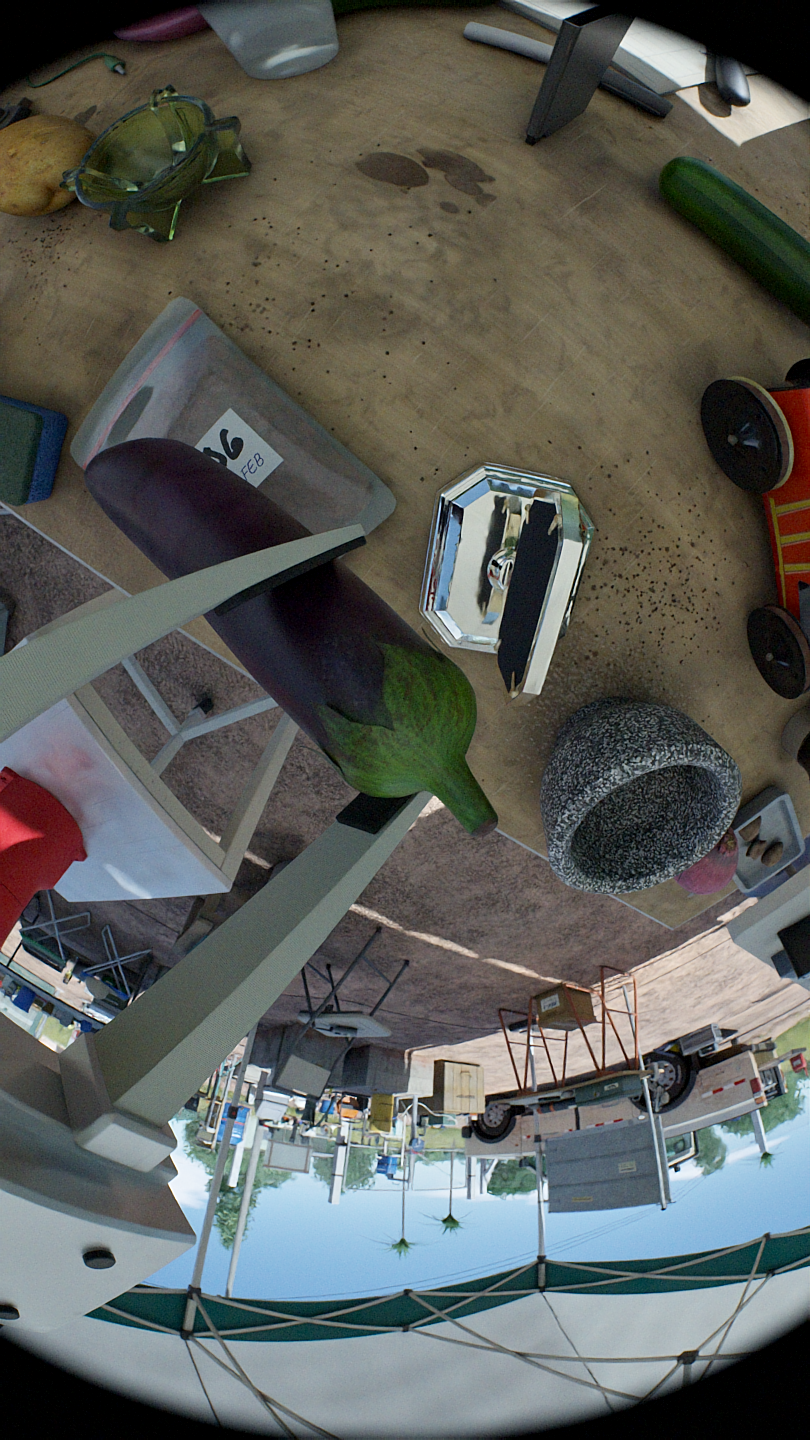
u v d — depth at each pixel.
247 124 0.075
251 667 0.091
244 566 0.065
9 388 0.166
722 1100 2.614
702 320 0.132
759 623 0.215
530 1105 1.975
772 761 0.289
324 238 0.132
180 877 0.507
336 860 0.083
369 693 0.072
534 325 0.155
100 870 0.535
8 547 0.992
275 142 0.087
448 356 0.170
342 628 0.078
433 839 1.518
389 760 0.072
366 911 1.819
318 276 0.146
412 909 1.790
